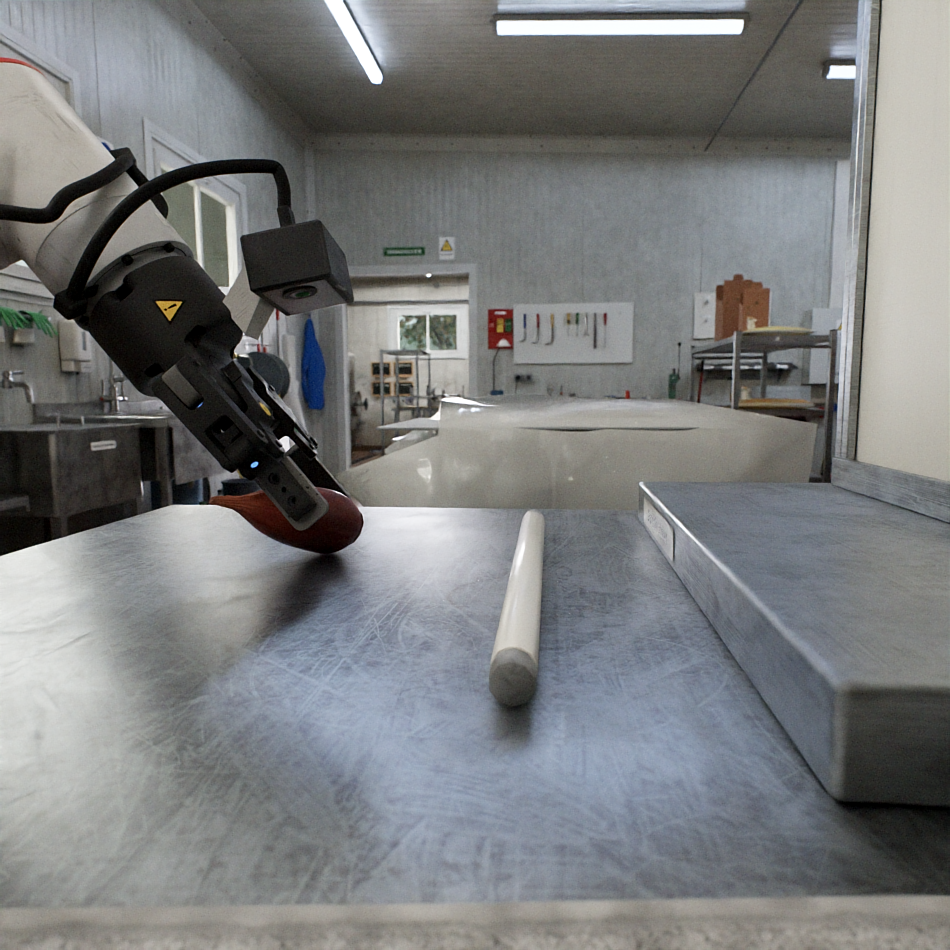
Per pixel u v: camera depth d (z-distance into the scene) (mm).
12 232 397
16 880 144
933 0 404
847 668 174
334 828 161
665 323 6481
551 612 317
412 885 142
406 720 213
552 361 6600
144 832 159
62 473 2558
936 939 122
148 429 3136
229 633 292
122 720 214
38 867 148
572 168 6411
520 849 153
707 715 216
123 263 397
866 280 487
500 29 4336
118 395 3684
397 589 355
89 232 388
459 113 5900
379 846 154
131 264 398
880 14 469
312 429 6844
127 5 3829
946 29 390
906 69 434
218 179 4884
